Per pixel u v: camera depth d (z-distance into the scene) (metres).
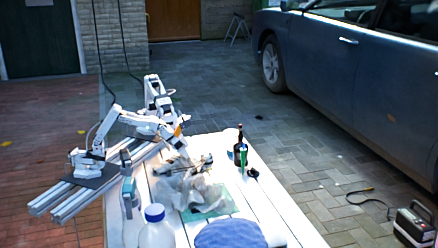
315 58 3.274
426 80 2.176
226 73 5.051
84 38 4.815
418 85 2.230
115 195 1.321
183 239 1.122
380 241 2.169
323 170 2.861
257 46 4.548
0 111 3.910
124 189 0.878
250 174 1.426
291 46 3.679
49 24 4.746
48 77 4.911
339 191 2.611
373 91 2.598
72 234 2.229
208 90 4.455
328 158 3.017
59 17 4.748
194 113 3.839
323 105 3.309
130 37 4.971
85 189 1.284
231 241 1.054
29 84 4.679
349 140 3.296
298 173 2.818
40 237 2.208
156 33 6.549
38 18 4.686
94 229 2.267
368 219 2.343
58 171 2.854
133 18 4.892
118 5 4.719
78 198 1.237
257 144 3.233
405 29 3.561
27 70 4.873
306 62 3.429
